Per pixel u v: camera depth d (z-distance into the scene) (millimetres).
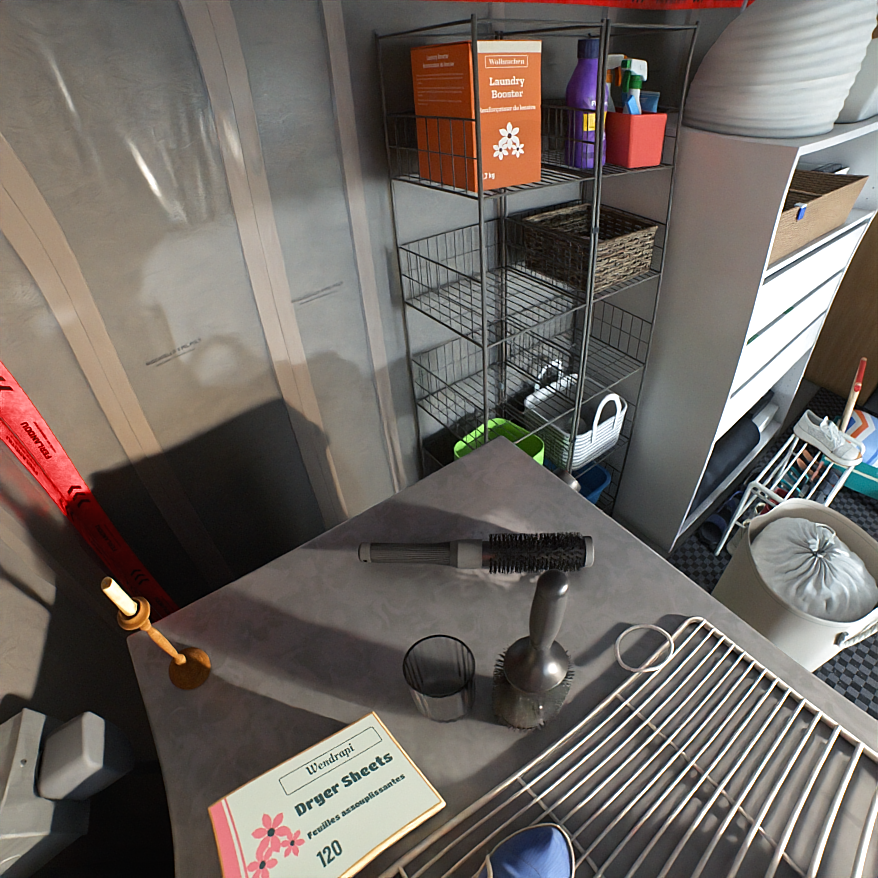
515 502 707
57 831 382
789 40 873
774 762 402
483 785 419
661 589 577
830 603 990
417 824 360
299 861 327
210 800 407
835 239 1358
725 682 470
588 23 722
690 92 1068
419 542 665
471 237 1199
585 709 473
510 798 398
